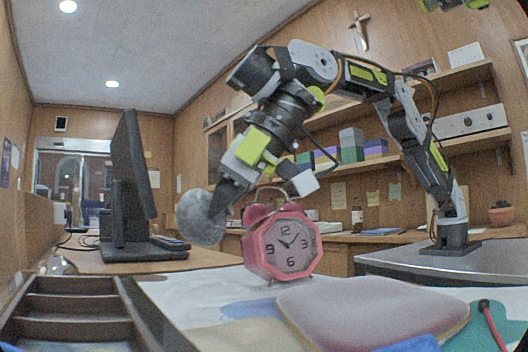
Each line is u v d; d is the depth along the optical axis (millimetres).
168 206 4620
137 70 3097
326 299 264
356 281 310
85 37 2179
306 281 419
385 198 1554
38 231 490
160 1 1931
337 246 1462
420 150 500
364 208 1677
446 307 169
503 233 712
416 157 527
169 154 4747
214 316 276
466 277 370
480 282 337
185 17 2217
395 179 1503
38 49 2082
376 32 1586
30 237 402
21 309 156
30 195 424
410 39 1377
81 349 146
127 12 1981
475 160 1083
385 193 1556
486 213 1012
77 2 1635
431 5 280
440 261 499
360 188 1713
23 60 2157
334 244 1481
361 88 489
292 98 347
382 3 1515
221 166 289
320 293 284
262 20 2358
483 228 894
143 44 2557
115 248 642
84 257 577
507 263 333
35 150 3356
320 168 1774
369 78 418
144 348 155
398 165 1462
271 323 254
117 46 2492
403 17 1395
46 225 612
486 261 394
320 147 352
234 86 336
